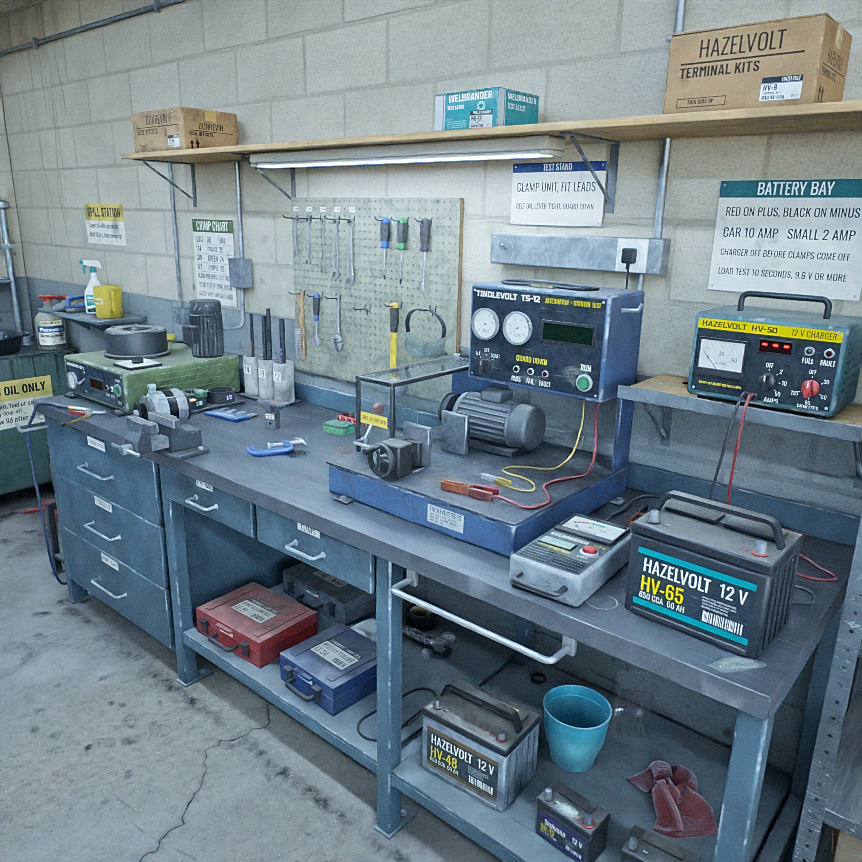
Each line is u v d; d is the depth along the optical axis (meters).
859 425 1.491
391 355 2.529
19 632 2.918
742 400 1.607
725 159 1.757
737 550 1.269
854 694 1.794
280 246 2.886
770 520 1.279
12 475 4.059
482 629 1.497
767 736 1.246
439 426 2.323
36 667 2.699
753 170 1.722
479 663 2.403
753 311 1.658
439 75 2.239
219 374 2.956
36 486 2.972
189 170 3.178
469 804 1.827
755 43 1.427
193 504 2.209
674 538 1.328
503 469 1.928
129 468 2.523
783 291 1.727
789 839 1.771
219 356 2.967
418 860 1.924
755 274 1.760
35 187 4.173
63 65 3.691
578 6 1.914
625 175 1.925
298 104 2.661
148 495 2.472
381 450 1.872
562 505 1.758
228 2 2.792
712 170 1.782
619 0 1.844
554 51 1.983
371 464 1.862
